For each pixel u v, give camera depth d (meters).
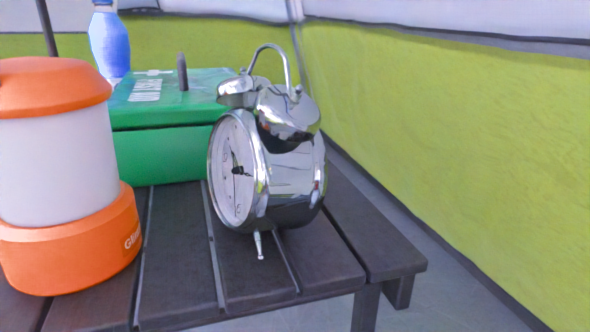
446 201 0.872
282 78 1.624
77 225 0.251
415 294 0.898
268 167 0.265
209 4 1.257
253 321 0.814
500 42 0.485
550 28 0.410
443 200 0.884
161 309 0.252
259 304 0.270
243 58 1.453
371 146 1.204
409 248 0.321
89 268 0.262
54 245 0.244
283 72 1.599
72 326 0.238
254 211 0.274
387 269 0.297
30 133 0.219
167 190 0.413
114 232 0.271
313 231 0.343
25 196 0.234
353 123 1.259
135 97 0.423
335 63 1.138
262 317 0.825
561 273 0.611
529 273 0.699
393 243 0.328
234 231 0.310
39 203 0.238
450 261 1.018
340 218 0.365
